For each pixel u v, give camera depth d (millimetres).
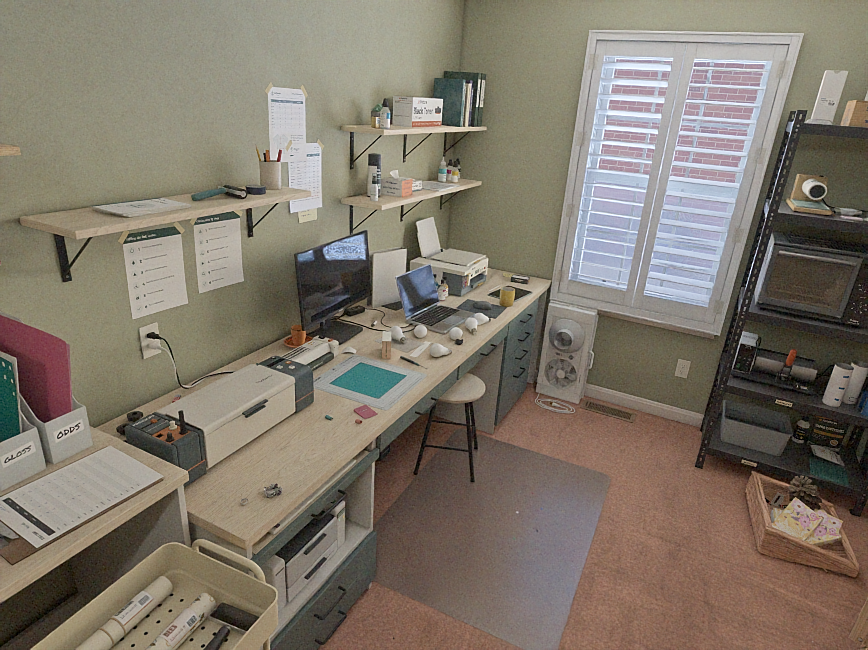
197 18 1799
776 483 2790
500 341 2908
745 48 2751
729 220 3141
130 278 1796
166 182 1833
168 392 2035
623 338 3528
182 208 1691
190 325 2055
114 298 1763
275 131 2211
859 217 2495
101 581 1753
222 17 1880
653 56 2939
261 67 2076
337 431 1853
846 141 2723
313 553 1798
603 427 3395
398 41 2817
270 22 2066
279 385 1811
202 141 1921
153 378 1963
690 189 3184
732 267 3066
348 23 2451
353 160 2700
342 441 1802
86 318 1697
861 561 2493
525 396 3688
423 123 2912
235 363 2253
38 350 1393
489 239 3733
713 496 2849
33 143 1461
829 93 2546
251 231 2212
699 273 3135
